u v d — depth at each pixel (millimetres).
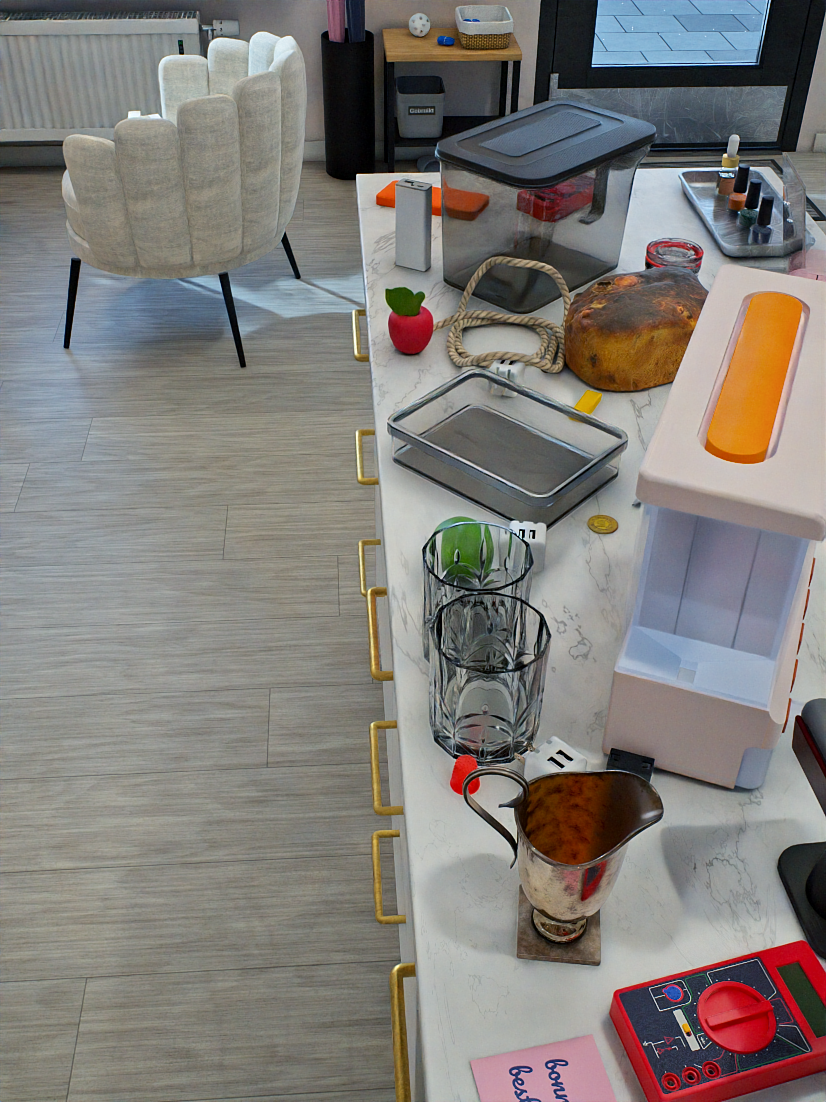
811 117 4277
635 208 1673
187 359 3121
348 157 4053
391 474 1155
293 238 3724
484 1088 675
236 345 3057
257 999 1688
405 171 4175
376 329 1387
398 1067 771
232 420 2889
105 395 2976
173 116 3263
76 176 2751
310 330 3251
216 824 1930
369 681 2190
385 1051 1629
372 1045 1635
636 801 686
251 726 2099
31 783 1994
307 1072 1604
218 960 1736
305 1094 1581
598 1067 685
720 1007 694
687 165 4224
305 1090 1585
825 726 672
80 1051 1625
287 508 2608
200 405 2942
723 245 1535
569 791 725
